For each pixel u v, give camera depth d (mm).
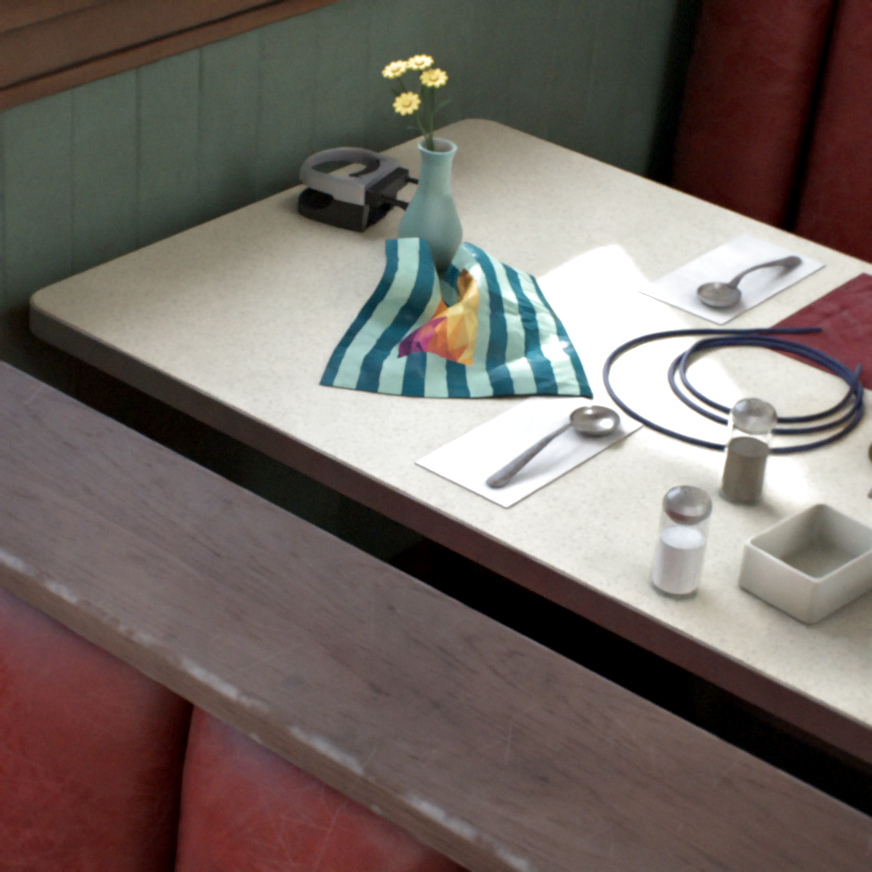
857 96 2784
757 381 2116
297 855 1153
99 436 1354
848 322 2235
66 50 2121
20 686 1260
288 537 1274
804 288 2297
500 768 1110
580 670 1186
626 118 2990
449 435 1985
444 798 1087
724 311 2233
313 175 2320
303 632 1196
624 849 1065
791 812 1098
